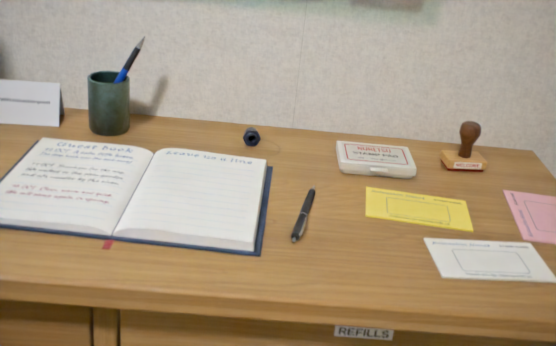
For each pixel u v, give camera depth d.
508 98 1.015
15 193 0.748
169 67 0.989
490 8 0.954
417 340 0.696
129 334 0.689
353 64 0.989
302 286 0.665
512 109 1.023
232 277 0.667
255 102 1.014
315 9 0.953
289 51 0.979
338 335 0.691
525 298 0.686
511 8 0.954
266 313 0.650
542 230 0.814
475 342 0.698
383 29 0.966
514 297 0.686
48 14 0.953
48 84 0.937
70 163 0.825
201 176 0.820
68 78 0.995
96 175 0.802
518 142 1.047
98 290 0.637
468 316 0.654
